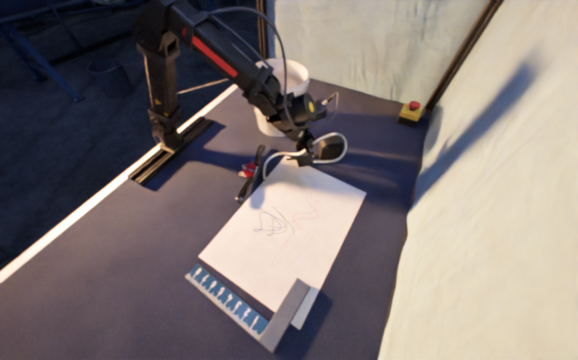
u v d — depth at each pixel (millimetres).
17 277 521
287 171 732
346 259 565
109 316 479
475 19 692
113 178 1689
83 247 567
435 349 297
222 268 544
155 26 417
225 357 443
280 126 555
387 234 608
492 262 269
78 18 3538
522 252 235
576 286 174
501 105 405
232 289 517
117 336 459
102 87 2247
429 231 472
